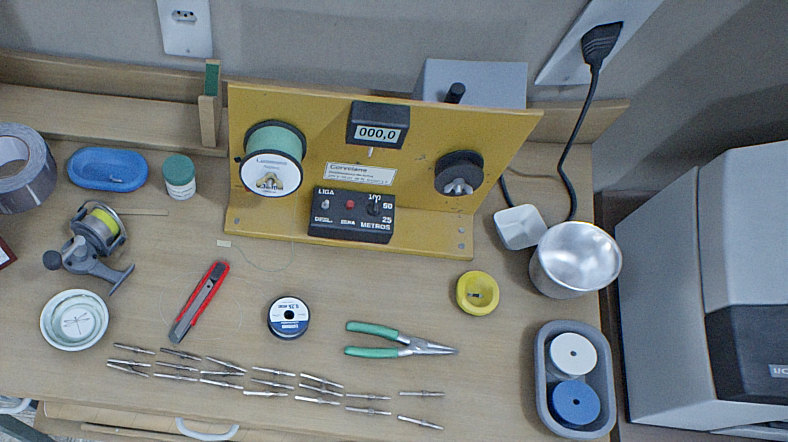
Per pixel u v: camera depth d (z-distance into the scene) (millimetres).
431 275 773
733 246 716
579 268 766
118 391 722
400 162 708
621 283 869
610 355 701
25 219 807
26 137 794
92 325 743
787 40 766
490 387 720
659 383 764
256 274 776
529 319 751
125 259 785
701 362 710
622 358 841
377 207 740
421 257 782
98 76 835
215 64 763
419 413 710
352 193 765
